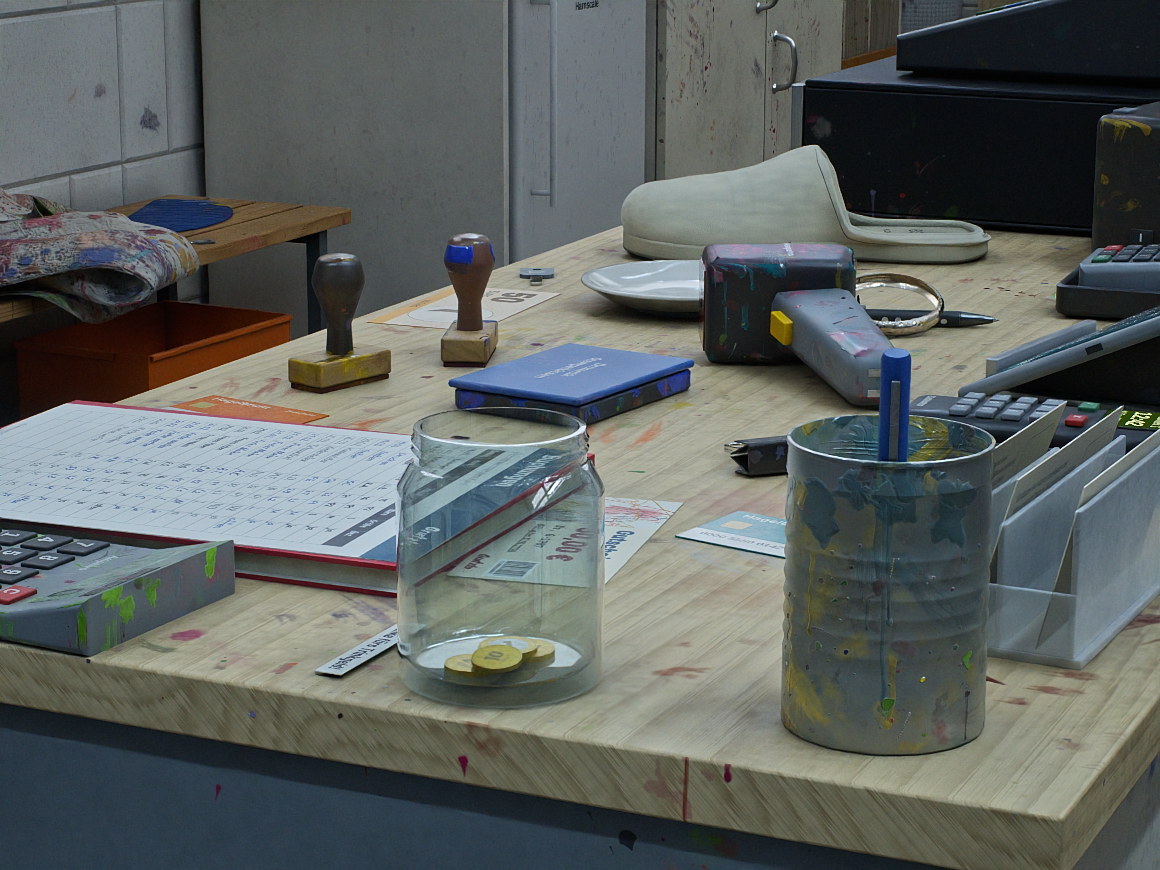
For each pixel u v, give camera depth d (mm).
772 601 1142
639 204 1947
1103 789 955
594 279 1785
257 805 1058
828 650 959
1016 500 1068
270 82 4345
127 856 1091
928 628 951
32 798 1106
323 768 1041
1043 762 955
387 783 1030
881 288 1851
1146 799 1158
